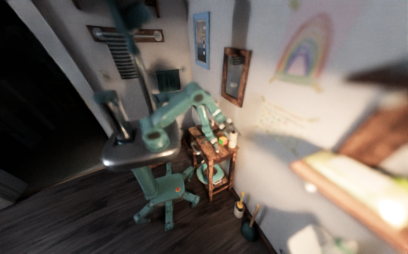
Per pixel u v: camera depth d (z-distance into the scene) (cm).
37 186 184.0
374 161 48.9
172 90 169.5
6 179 169.8
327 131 57.8
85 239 136.7
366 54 45.4
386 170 49.1
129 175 186.5
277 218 102.3
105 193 168.7
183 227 136.8
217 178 155.4
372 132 47.1
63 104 317.1
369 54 45.0
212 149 118.0
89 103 148.4
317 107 58.3
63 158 218.1
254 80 83.4
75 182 183.7
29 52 326.2
